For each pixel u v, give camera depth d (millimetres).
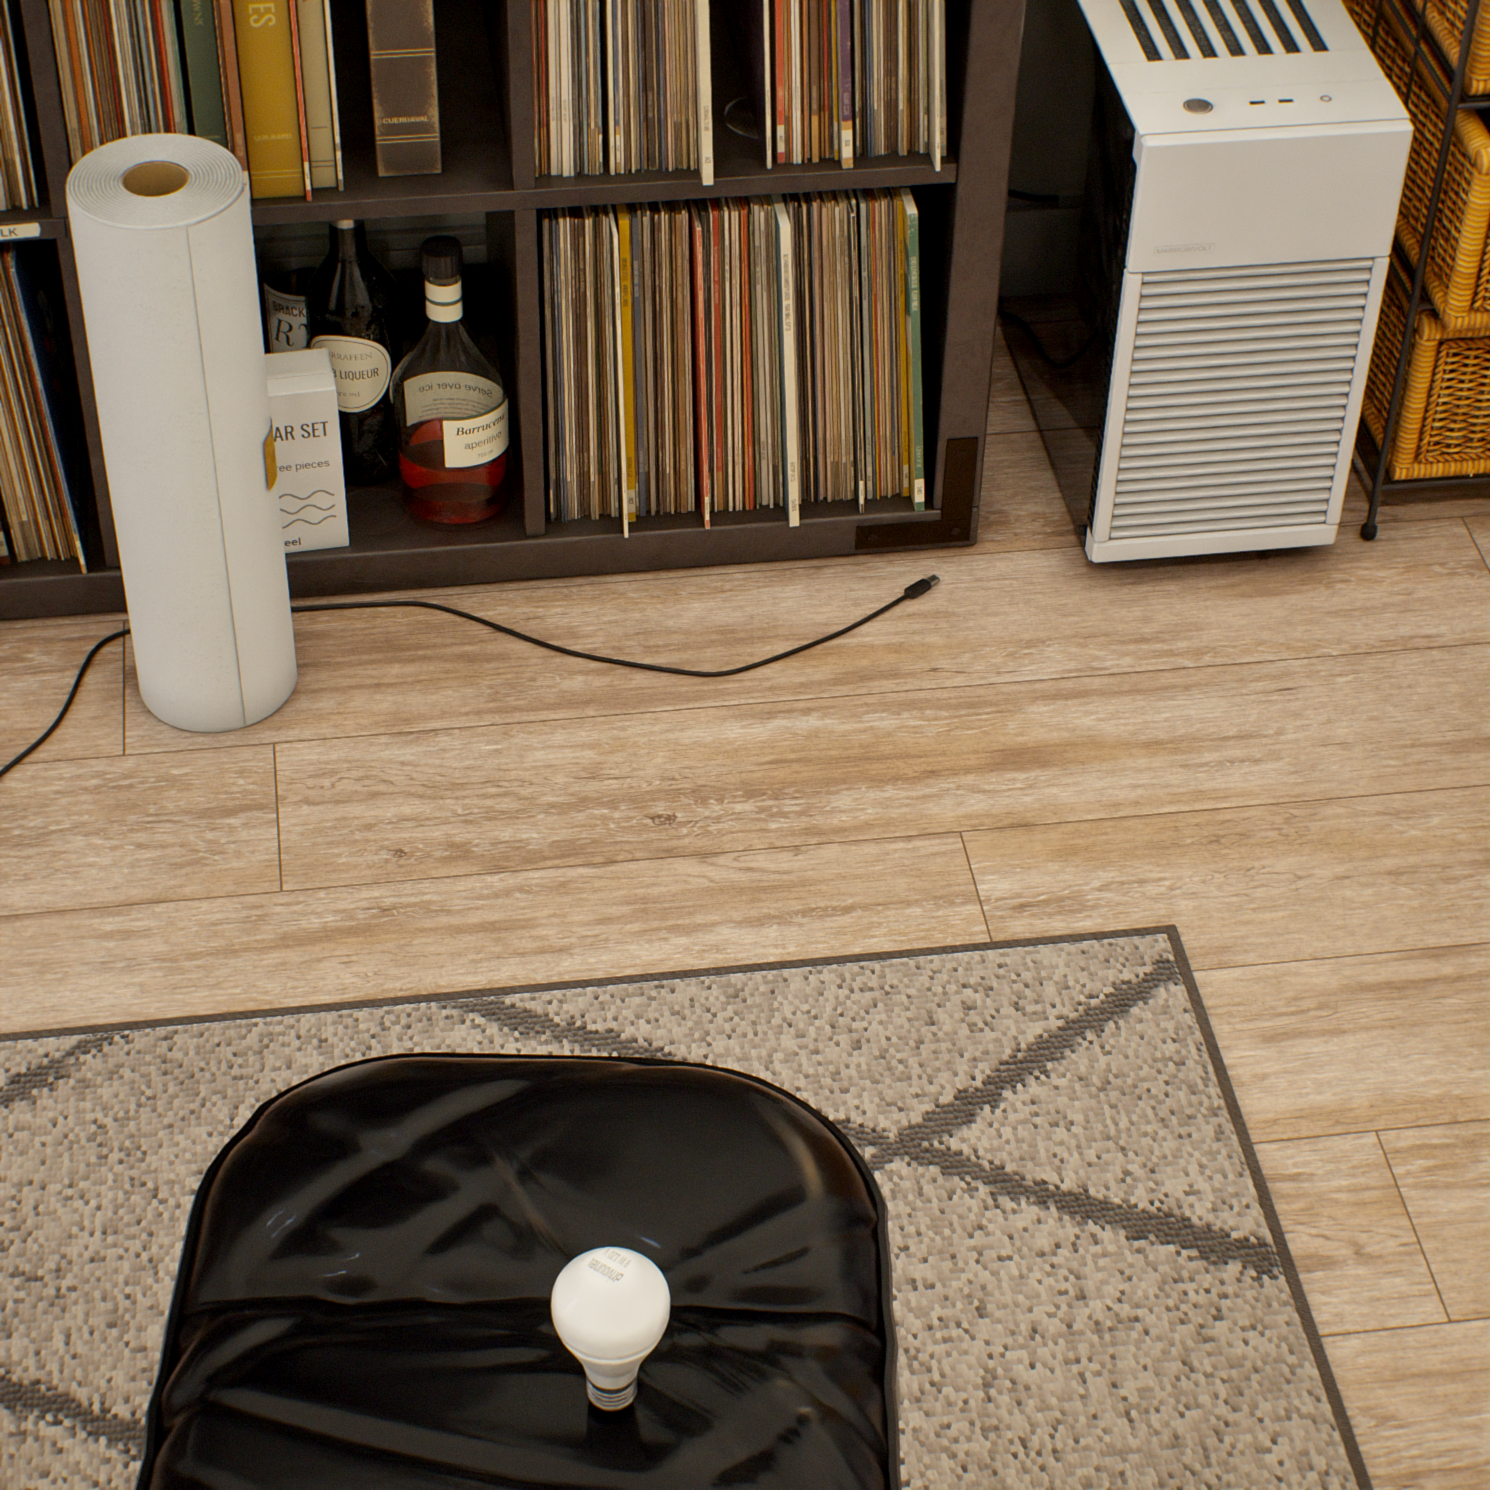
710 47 2663
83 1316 2140
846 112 2487
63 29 2355
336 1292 1671
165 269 2286
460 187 2488
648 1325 1533
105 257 2288
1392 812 2556
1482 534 2835
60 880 2464
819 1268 1680
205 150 2342
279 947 2414
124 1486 2038
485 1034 2343
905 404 2711
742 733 2611
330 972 2396
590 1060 1801
